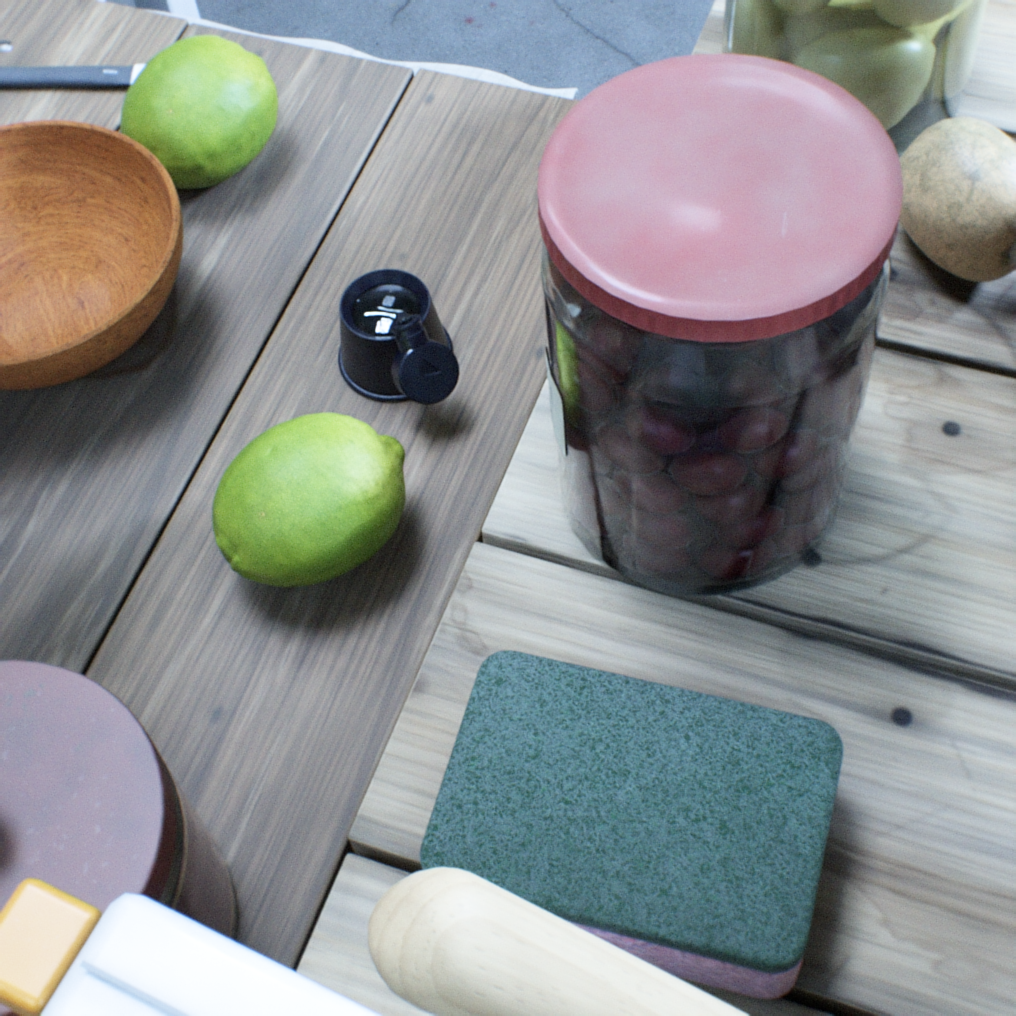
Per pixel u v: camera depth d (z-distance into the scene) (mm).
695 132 382
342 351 605
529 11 1861
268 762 530
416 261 643
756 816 390
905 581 458
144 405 613
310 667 548
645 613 458
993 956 400
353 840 428
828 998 398
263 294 639
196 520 583
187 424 607
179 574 571
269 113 651
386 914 139
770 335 357
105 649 557
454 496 582
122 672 552
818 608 455
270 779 527
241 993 214
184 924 220
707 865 384
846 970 400
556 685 413
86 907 224
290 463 526
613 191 374
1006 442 481
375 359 590
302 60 711
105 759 430
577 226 368
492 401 603
